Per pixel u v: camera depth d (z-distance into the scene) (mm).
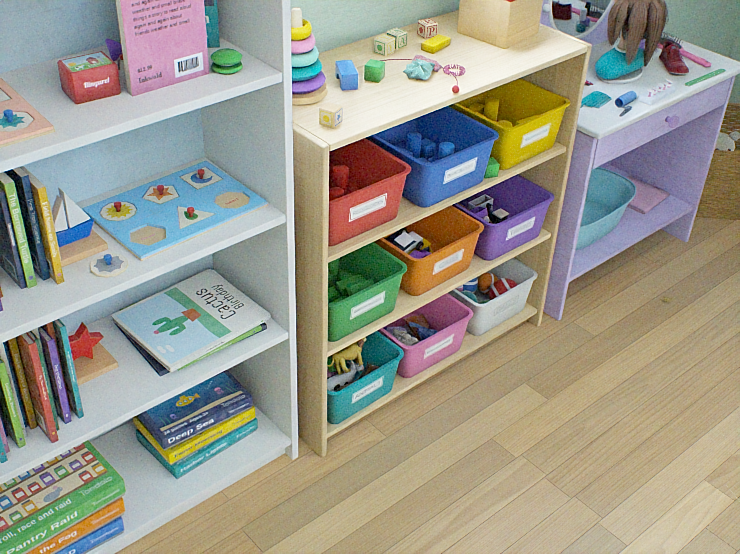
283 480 2218
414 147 2229
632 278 2907
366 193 1947
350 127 1835
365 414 2331
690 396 2496
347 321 2113
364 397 2298
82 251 1707
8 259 1629
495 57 2124
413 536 2103
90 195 1878
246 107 1815
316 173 1822
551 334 2679
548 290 2709
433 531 2116
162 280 2113
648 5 2446
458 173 2114
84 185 1857
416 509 2164
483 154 2139
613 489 2232
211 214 1825
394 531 2112
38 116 1489
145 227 1792
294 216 1946
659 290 2863
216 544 2068
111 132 1498
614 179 2924
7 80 1611
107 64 1548
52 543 1872
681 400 2482
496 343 2640
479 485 2227
